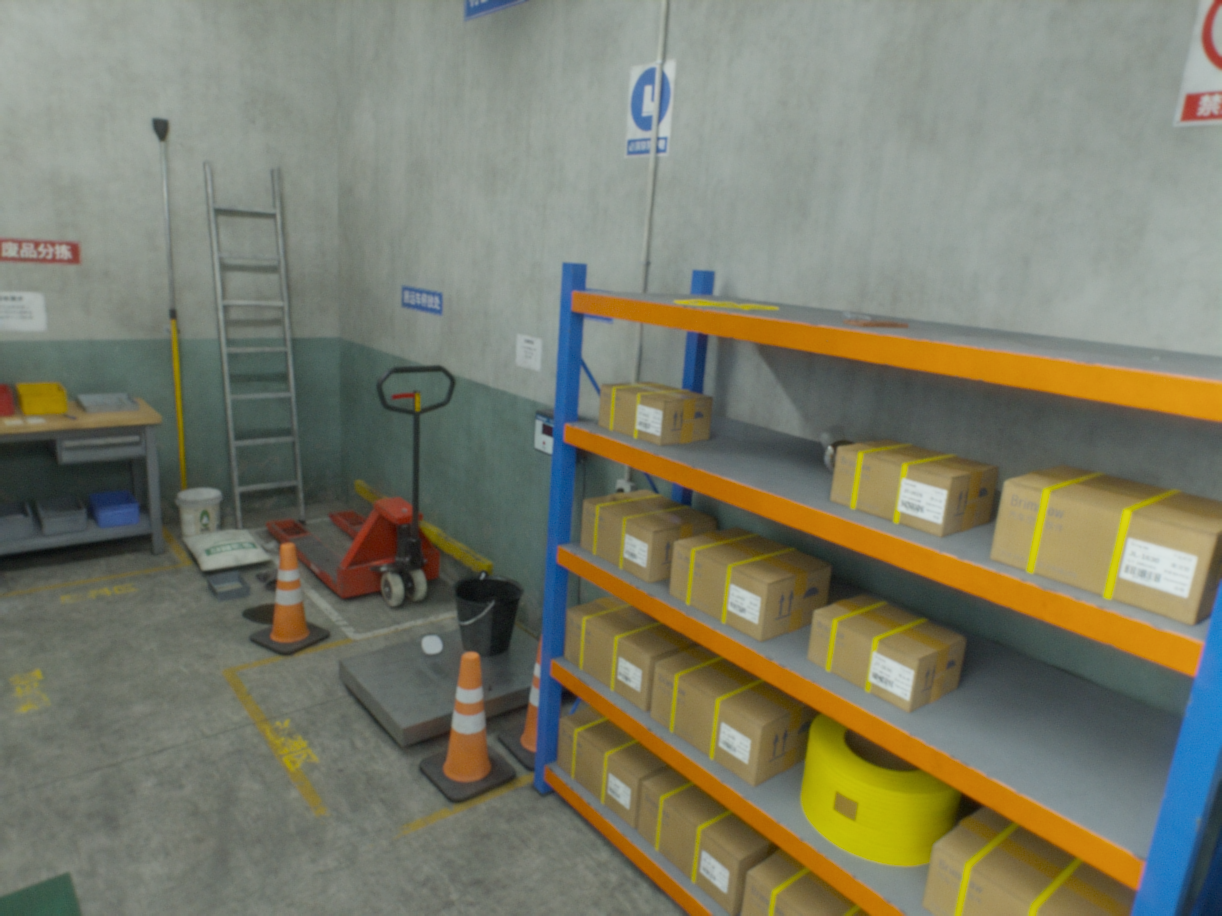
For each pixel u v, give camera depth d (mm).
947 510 1673
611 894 2428
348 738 3082
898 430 2365
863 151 2362
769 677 1979
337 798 2753
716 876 2253
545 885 2444
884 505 1780
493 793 2834
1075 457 2002
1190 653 1290
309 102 5072
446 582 4541
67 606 3949
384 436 5127
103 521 4518
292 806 2699
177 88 4619
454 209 4183
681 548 2243
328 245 5346
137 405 4533
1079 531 1448
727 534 2352
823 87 2443
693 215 2903
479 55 3861
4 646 3550
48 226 4394
